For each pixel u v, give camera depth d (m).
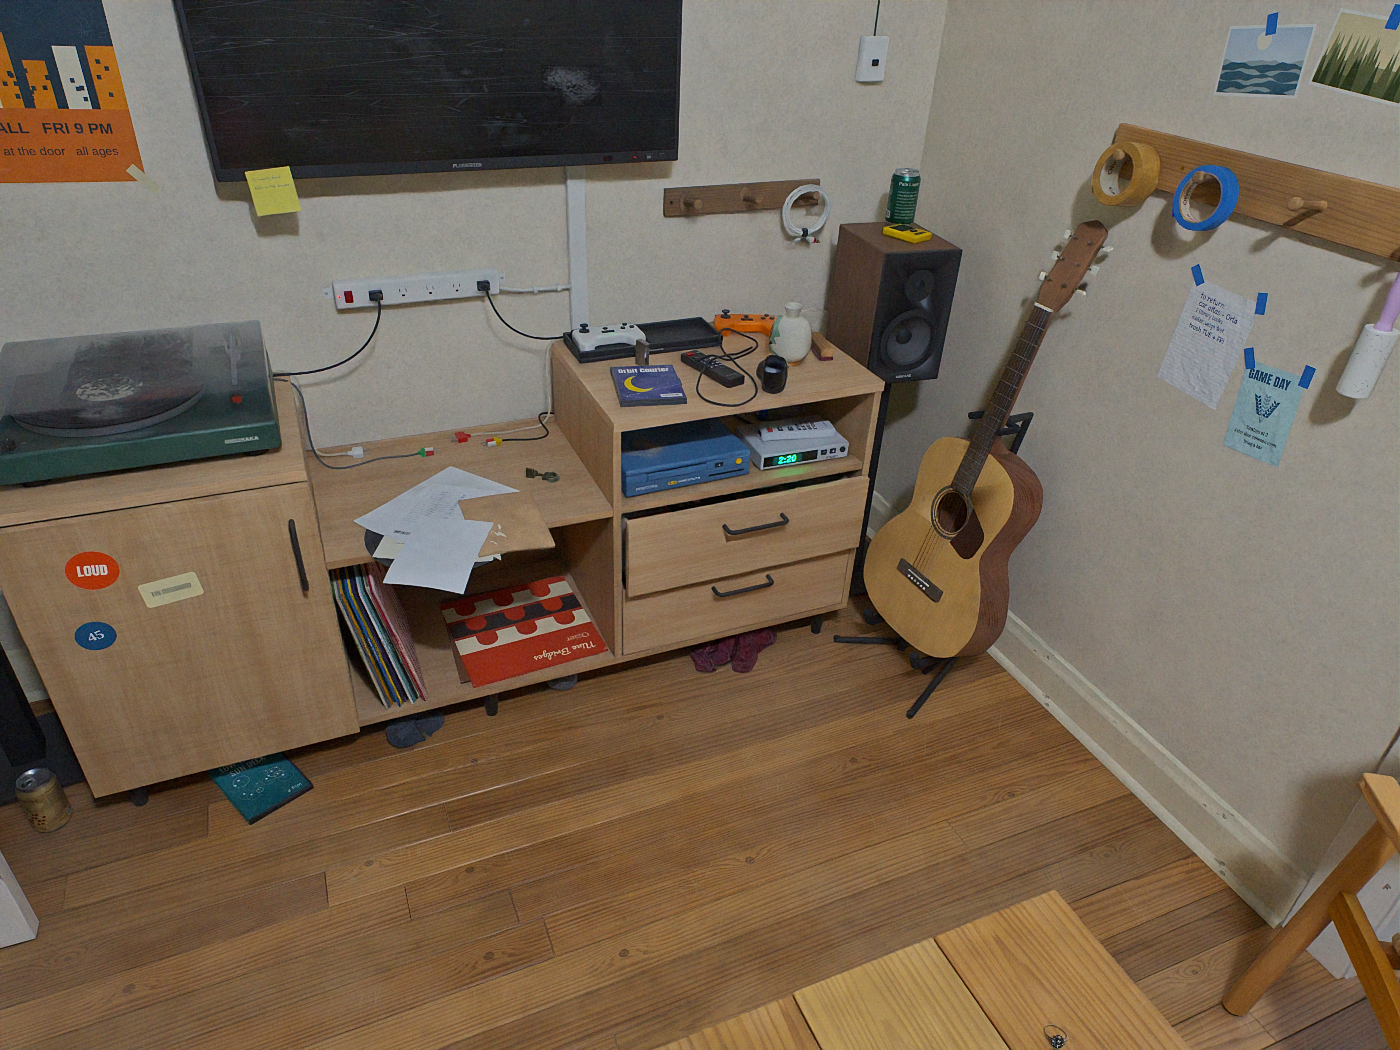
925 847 1.892
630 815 1.931
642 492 1.979
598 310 2.222
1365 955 1.292
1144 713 2.010
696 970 1.654
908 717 2.190
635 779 2.012
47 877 1.767
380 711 1.988
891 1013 0.836
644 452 2.010
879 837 1.909
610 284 2.200
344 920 1.711
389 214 1.933
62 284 1.776
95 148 1.687
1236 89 1.576
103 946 1.656
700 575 2.079
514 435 2.193
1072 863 1.875
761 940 1.707
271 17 1.616
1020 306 2.125
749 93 2.095
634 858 1.844
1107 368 1.929
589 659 2.151
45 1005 1.568
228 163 1.701
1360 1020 1.632
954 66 2.183
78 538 1.530
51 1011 1.560
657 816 1.931
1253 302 1.614
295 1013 1.568
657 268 2.225
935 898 1.795
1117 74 1.783
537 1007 1.589
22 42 1.577
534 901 1.756
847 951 1.695
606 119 1.917
